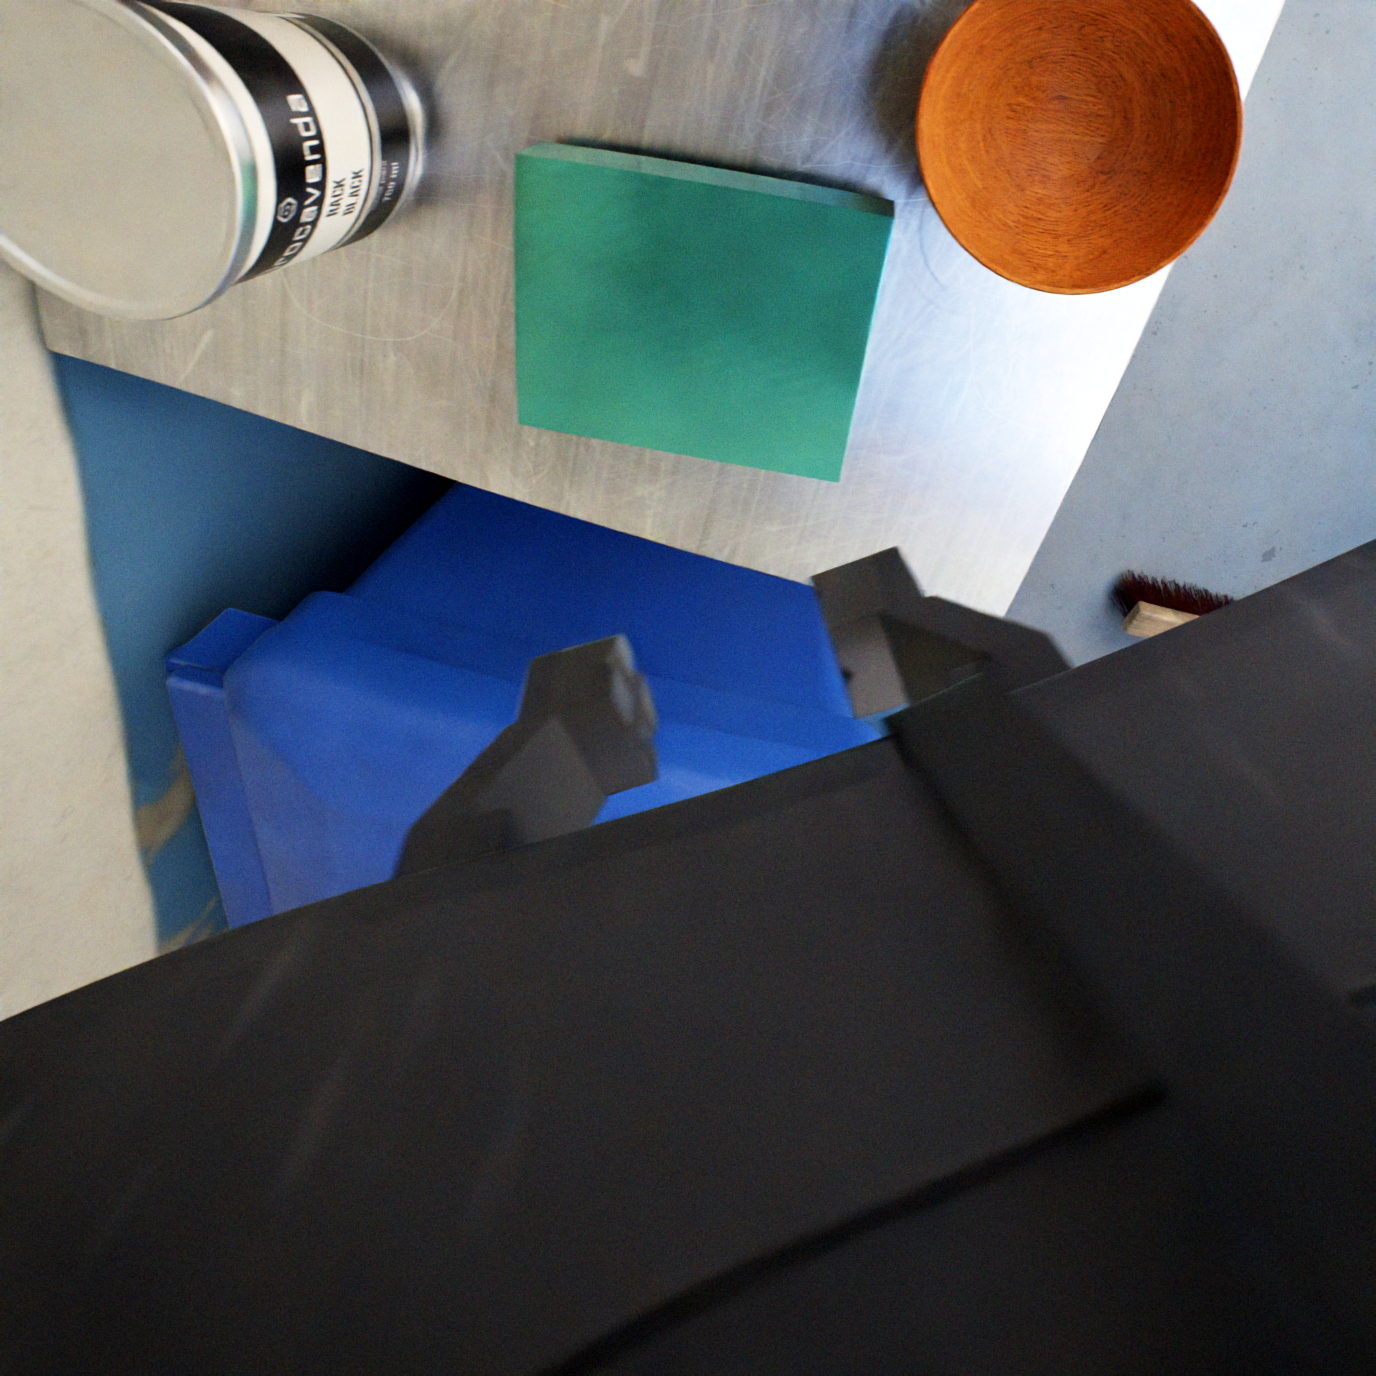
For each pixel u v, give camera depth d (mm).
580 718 103
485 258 344
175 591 522
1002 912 54
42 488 397
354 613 520
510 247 342
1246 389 1286
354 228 306
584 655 112
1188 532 1402
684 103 317
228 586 586
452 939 60
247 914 570
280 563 659
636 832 69
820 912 57
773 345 325
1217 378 1279
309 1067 53
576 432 350
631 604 642
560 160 289
